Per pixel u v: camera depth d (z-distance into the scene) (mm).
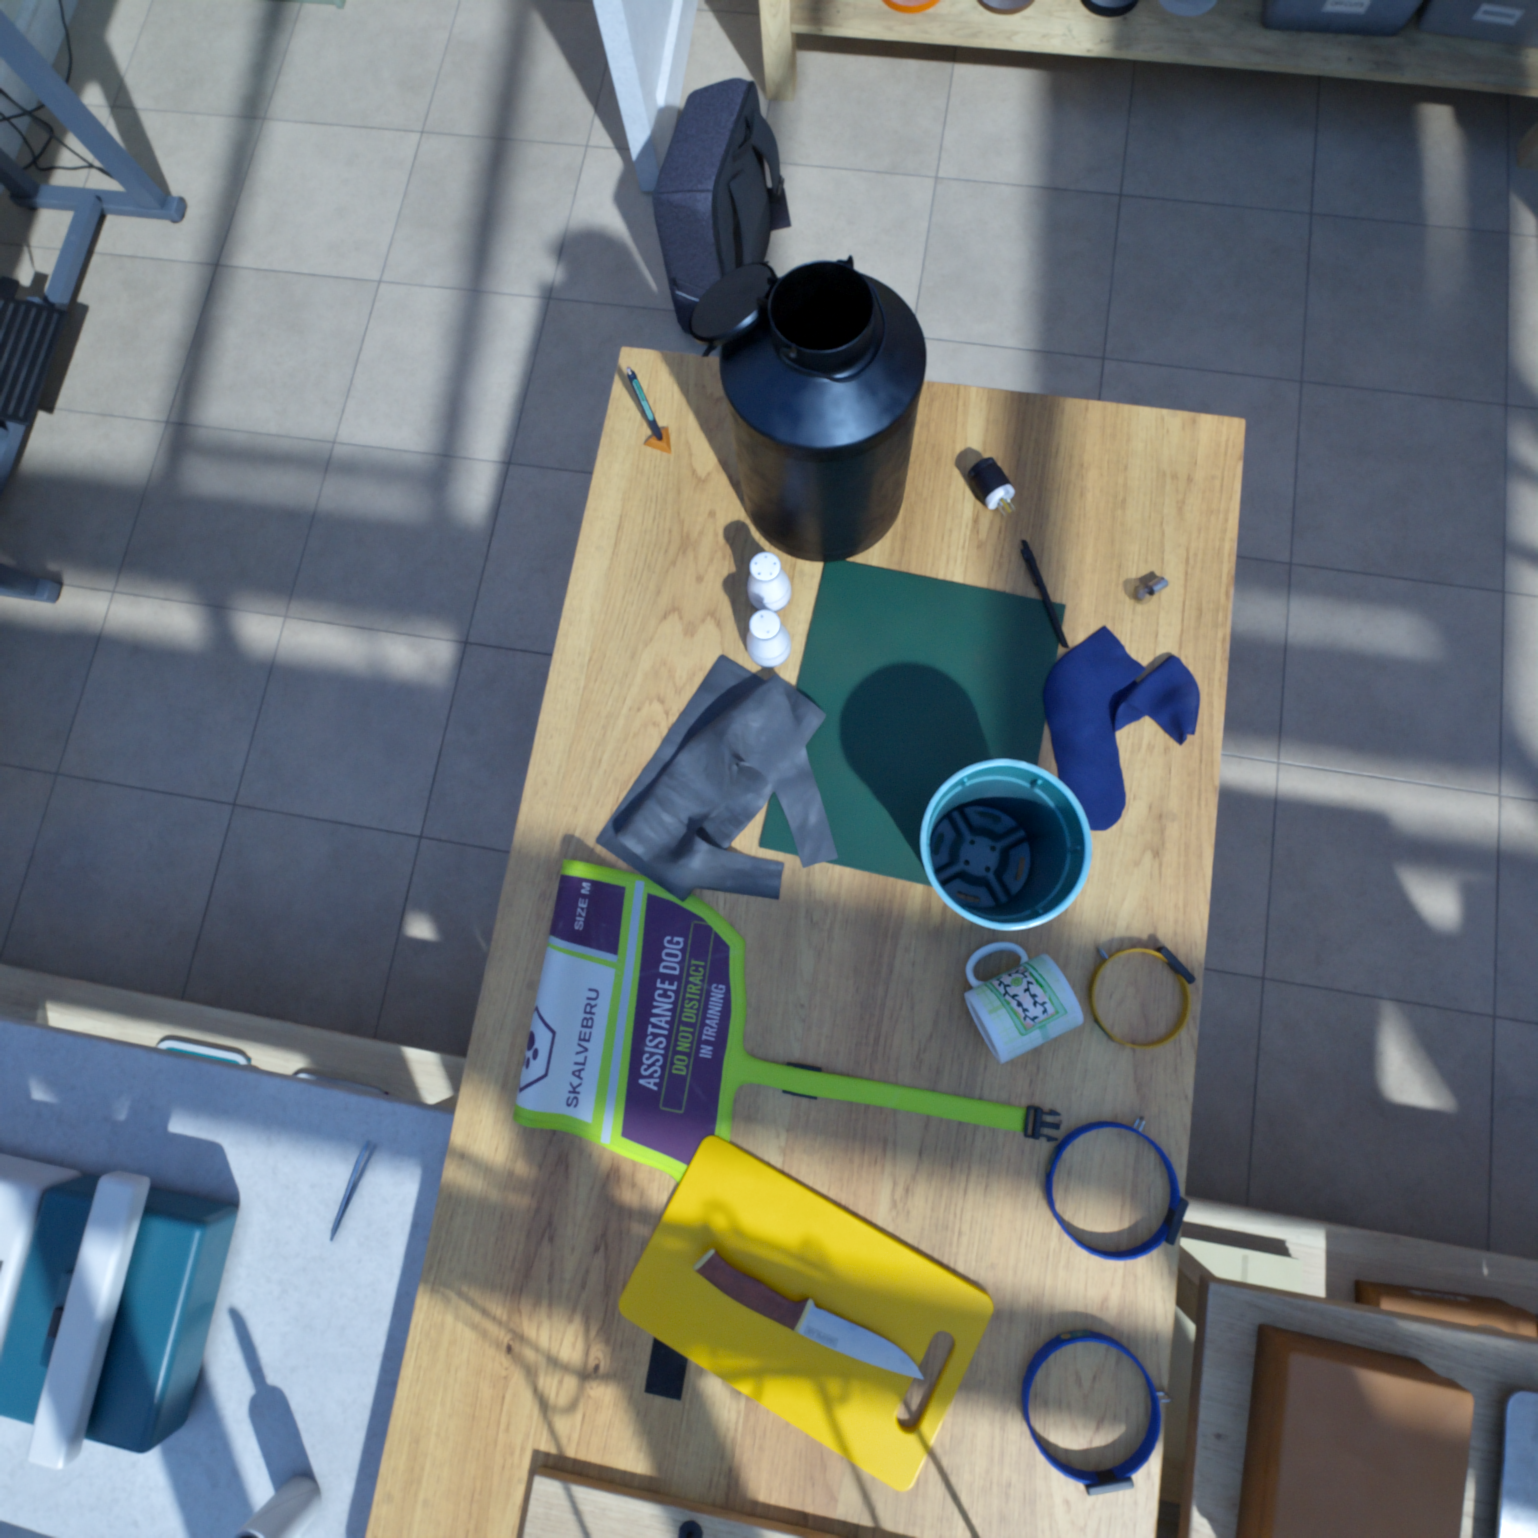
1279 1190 1769
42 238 2399
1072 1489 917
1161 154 2228
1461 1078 1786
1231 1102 1806
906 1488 917
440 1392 972
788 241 2248
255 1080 1147
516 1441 958
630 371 1035
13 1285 1043
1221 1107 1805
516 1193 1006
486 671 2081
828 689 1089
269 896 2013
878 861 1047
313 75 2444
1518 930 1832
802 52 2355
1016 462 1134
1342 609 1982
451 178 2349
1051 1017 931
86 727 2120
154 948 2008
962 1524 917
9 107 2417
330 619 2132
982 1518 917
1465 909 1846
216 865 2035
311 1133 1130
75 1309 994
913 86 2312
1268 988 1842
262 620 2143
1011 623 1091
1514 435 2032
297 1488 1032
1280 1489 855
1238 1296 958
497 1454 957
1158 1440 920
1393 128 2201
